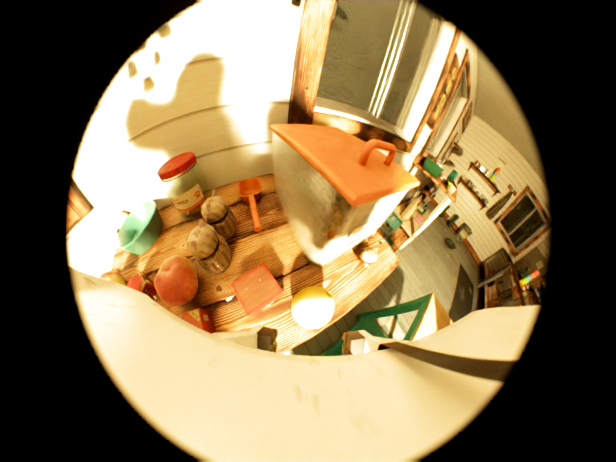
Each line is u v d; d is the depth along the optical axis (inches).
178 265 5.31
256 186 13.39
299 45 5.43
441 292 42.21
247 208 12.20
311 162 5.16
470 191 58.90
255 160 14.10
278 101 9.97
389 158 6.25
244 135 11.12
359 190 4.00
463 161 57.00
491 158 32.85
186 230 9.38
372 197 4.18
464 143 49.98
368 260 9.51
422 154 34.33
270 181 15.39
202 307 6.44
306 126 9.15
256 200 12.06
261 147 13.24
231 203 12.26
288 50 5.88
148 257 6.70
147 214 8.22
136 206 7.30
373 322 28.90
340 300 8.55
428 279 46.01
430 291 42.23
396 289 41.72
